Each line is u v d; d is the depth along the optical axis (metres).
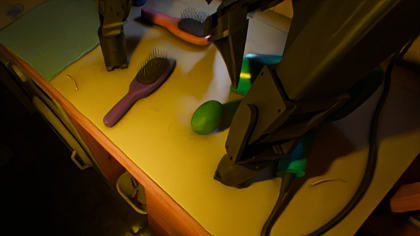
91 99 0.339
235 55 0.198
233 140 0.192
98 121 0.321
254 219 0.246
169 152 0.290
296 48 0.120
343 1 0.092
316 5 0.174
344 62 0.103
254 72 0.264
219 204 0.257
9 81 1.260
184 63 0.349
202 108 0.251
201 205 0.258
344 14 0.092
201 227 0.248
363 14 0.085
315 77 0.113
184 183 0.271
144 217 1.179
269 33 0.356
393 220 0.312
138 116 0.317
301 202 0.248
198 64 0.345
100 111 0.328
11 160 1.393
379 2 0.080
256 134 0.165
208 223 0.249
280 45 0.343
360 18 0.086
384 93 0.286
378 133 0.271
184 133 0.299
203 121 0.254
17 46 0.399
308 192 0.252
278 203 0.238
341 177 0.255
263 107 0.152
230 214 0.251
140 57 0.364
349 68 0.107
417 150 0.258
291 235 0.236
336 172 0.258
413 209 0.241
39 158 1.393
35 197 1.289
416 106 0.280
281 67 0.134
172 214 0.300
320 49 0.106
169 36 0.377
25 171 1.366
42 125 1.493
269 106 0.145
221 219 0.250
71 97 0.345
